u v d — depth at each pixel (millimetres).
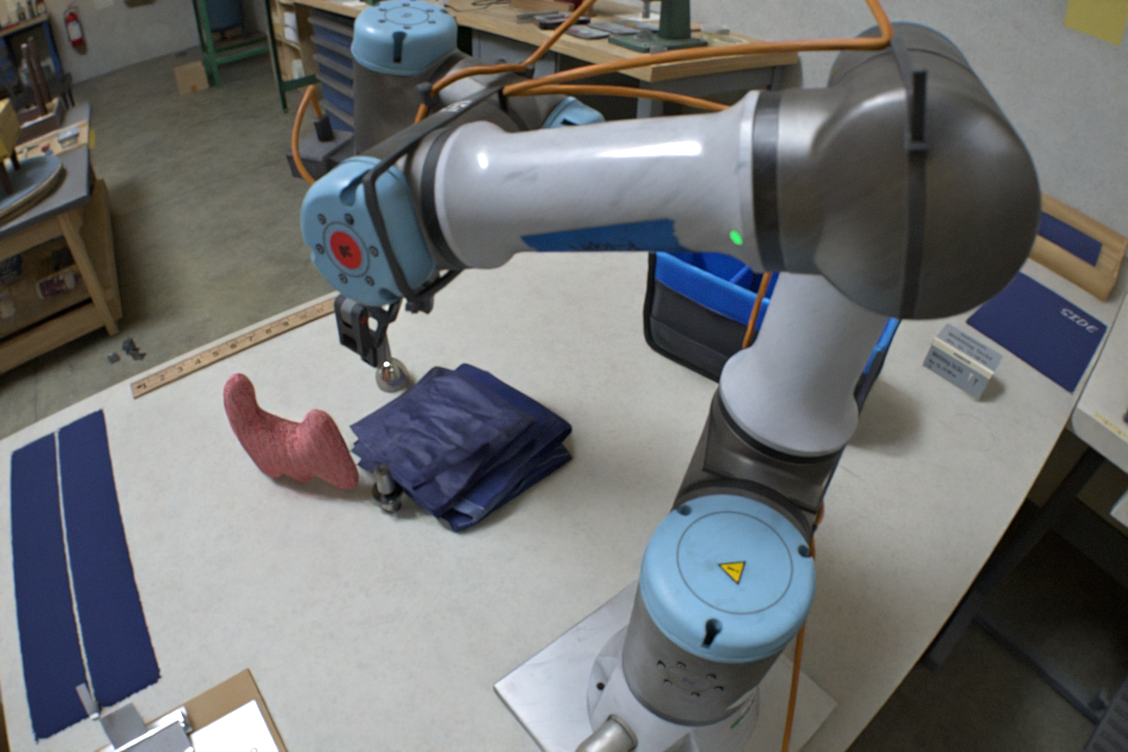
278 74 3608
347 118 2703
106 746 366
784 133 170
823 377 313
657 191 198
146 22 5518
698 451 392
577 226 219
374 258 241
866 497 595
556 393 696
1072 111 1077
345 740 406
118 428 624
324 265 258
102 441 607
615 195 205
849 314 284
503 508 578
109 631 443
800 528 333
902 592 511
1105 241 1093
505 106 302
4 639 415
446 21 324
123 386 677
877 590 514
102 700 396
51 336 1786
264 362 719
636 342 769
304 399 675
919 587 514
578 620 495
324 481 590
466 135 234
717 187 187
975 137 137
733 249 200
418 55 315
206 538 529
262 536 536
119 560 498
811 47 211
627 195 203
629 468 619
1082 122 1068
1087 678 1111
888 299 176
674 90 1433
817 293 287
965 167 141
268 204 2712
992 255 151
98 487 558
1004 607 1279
